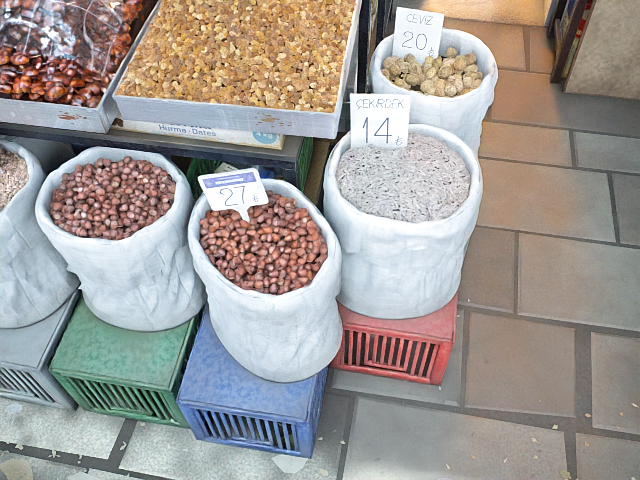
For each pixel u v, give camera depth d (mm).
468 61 1712
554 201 2192
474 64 1730
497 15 2847
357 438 1713
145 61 1303
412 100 1580
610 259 2043
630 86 2443
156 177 1454
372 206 1362
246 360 1515
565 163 2298
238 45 1288
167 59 1295
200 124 1309
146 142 1410
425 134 1496
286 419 1467
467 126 1666
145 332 1606
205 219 1383
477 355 1851
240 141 1373
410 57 1727
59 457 1704
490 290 1982
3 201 1412
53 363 1560
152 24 1381
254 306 1243
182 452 1700
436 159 1416
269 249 1310
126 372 1541
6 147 1514
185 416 1570
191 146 1393
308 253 1323
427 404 1770
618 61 2371
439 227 1325
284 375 1499
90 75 1334
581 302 1949
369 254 1404
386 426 1731
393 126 1415
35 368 1558
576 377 1806
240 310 1283
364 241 1377
